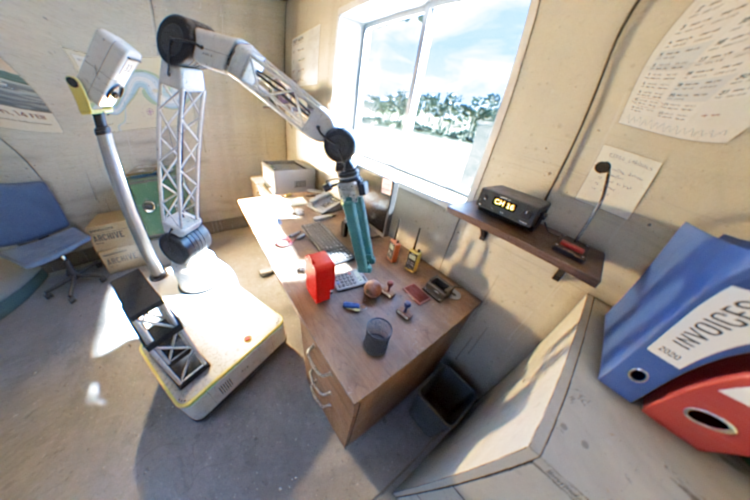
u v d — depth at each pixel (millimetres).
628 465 227
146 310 634
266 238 1134
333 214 1502
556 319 704
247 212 1368
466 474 385
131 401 901
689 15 316
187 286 833
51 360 913
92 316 1230
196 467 764
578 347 421
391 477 873
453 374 1072
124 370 1020
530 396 422
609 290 560
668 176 395
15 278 1156
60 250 1134
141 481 650
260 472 815
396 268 1057
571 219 607
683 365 245
